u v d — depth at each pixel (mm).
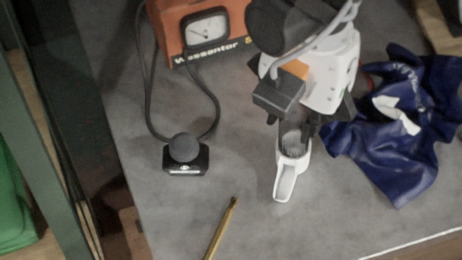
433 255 1815
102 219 2108
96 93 1683
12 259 1321
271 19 850
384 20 1274
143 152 1199
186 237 1149
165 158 1161
